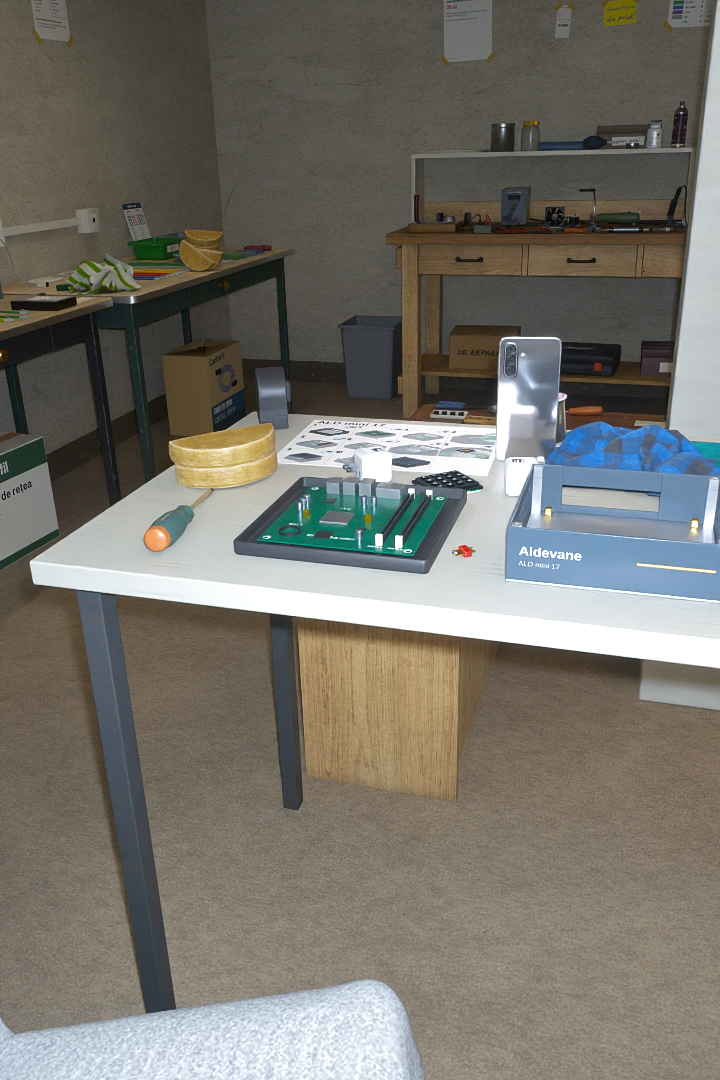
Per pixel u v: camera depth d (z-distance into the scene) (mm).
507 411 1192
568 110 3995
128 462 3664
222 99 4406
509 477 1084
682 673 1965
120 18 3620
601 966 1375
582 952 1399
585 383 4430
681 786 1751
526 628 820
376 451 1146
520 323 4409
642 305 4217
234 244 4671
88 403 3656
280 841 1640
